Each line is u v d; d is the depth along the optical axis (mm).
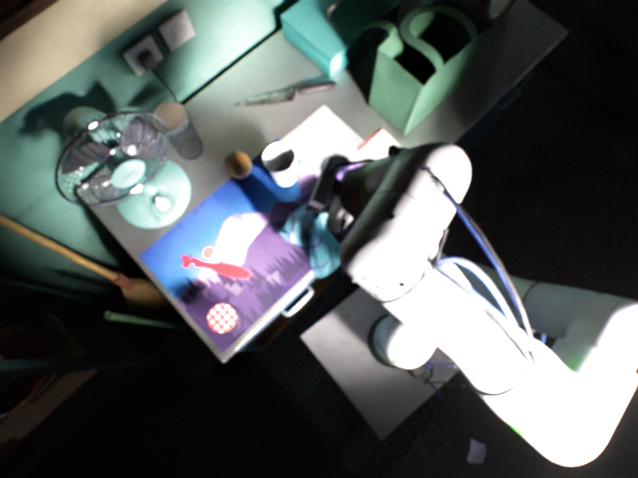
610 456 1684
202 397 1758
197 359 1799
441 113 1221
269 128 1211
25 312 1365
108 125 859
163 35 1015
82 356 1326
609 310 655
